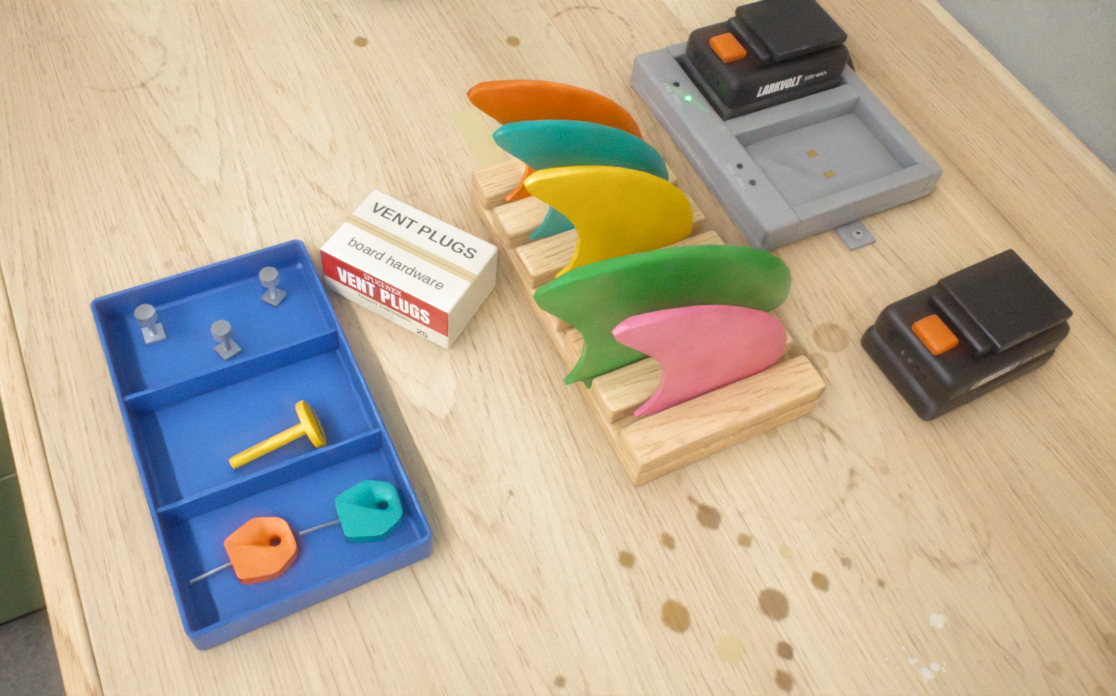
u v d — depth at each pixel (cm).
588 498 62.4
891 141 79.9
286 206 73.5
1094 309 74.3
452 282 65.3
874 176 78.9
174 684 53.9
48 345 65.0
